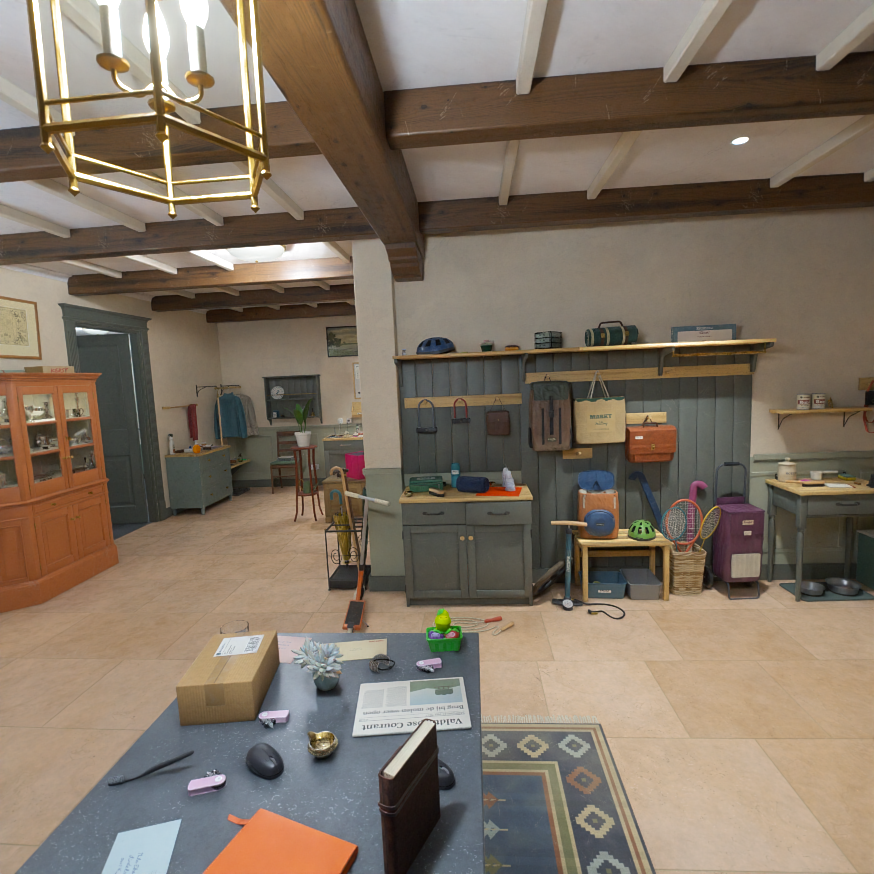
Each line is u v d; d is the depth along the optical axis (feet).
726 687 8.231
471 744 3.777
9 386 12.094
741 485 12.036
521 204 10.615
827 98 6.159
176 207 10.419
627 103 6.342
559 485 12.370
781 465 11.613
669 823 5.803
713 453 12.001
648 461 11.815
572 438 12.242
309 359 25.332
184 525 19.470
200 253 13.612
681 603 11.255
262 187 9.105
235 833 3.096
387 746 3.794
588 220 10.682
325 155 6.349
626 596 11.733
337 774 3.540
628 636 9.966
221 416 24.408
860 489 10.653
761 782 6.309
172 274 15.679
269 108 6.695
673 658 9.134
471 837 3.006
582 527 11.682
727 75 6.217
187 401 22.601
